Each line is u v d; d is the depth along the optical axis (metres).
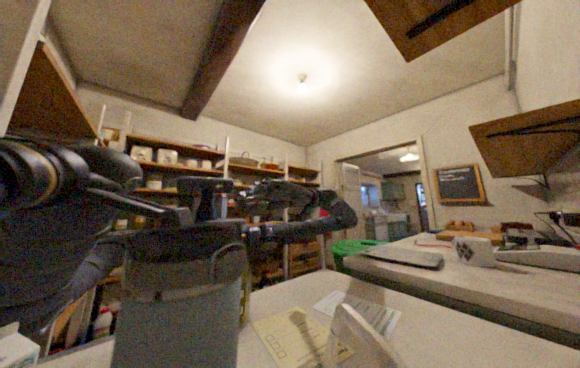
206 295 0.116
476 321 0.327
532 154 0.712
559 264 0.477
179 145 1.546
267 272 1.965
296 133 2.560
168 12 0.971
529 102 1.048
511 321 0.329
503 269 0.489
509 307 0.333
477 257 0.515
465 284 0.395
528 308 0.317
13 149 0.102
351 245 1.343
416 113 1.863
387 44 1.167
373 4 0.345
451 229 1.272
